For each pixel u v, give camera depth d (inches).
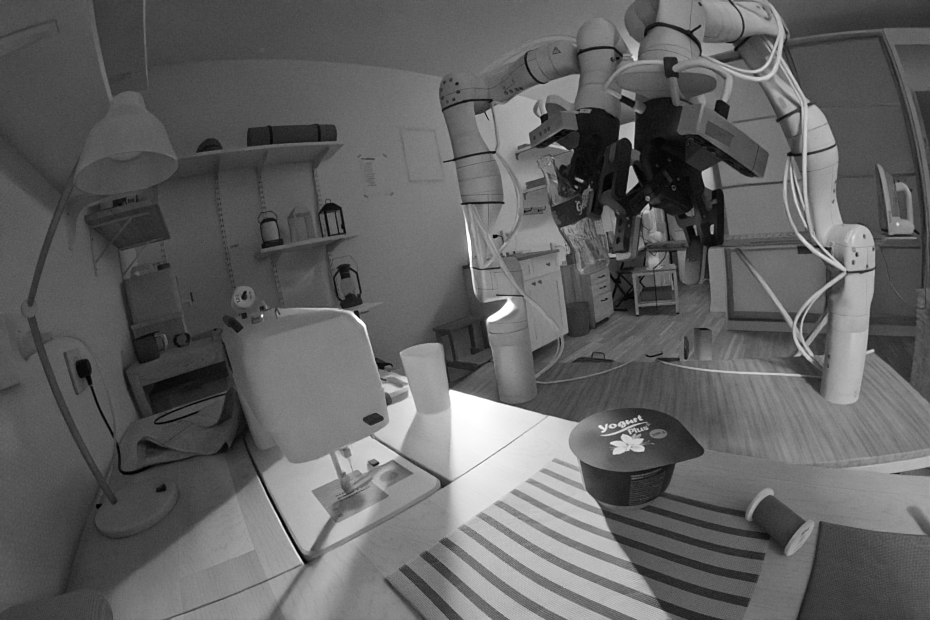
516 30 79.45
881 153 45.84
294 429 11.39
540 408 30.13
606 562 8.53
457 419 20.45
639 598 6.89
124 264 43.56
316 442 11.90
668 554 8.00
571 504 11.55
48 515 8.07
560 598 7.70
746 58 15.11
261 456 18.80
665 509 9.84
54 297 15.97
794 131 14.86
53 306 15.61
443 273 107.11
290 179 77.17
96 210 29.44
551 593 7.95
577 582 8.10
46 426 11.12
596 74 17.50
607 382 32.14
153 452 19.63
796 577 5.08
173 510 13.16
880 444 10.87
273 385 10.97
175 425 22.19
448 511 12.59
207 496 14.59
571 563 8.88
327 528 12.23
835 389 16.64
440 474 15.24
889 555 3.42
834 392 16.73
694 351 85.55
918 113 30.03
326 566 10.13
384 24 68.54
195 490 15.12
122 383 29.60
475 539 10.80
